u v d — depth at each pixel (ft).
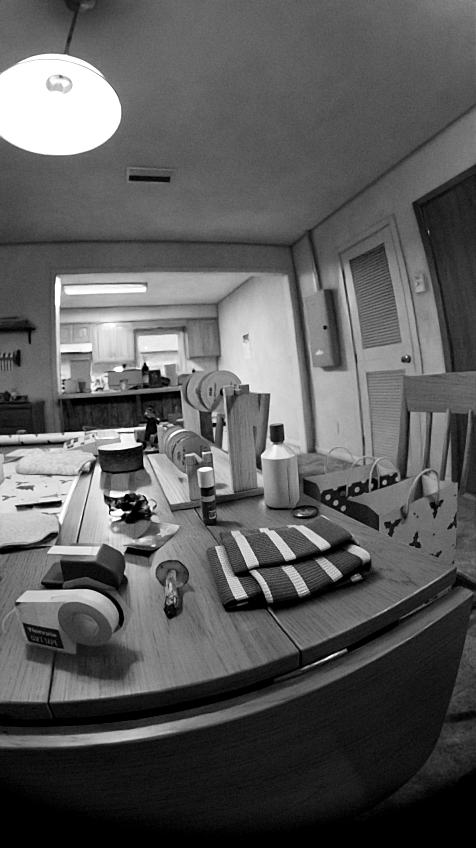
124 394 9.561
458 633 0.677
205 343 21.700
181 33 3.764
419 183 6.744
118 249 10.901
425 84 4.587
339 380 10.276
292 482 1.633
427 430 2.490
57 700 0.448
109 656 0.625
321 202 9.359
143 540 1.364
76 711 0.447
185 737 0.431
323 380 11.135
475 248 5.569
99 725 0.436
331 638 0.648
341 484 2.367
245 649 0.651
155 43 3.891
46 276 10.071
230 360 20.248
